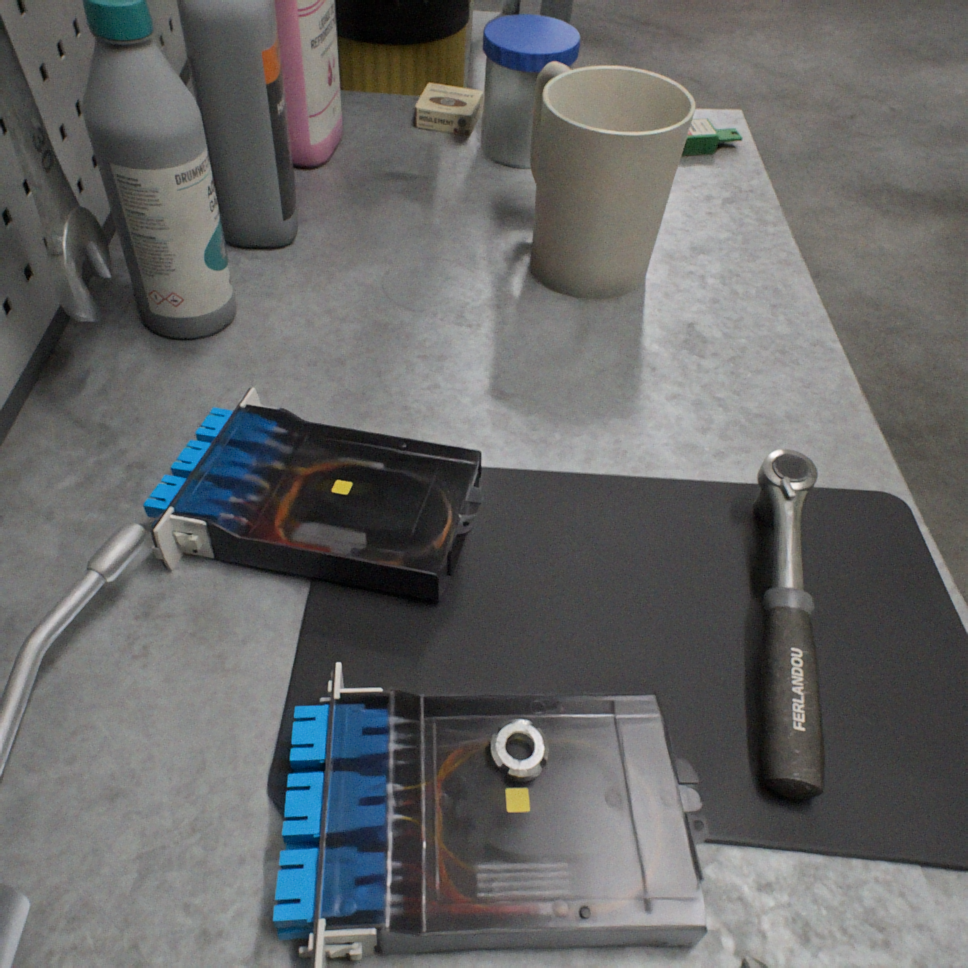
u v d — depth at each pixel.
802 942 0.399
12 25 0.588
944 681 0.489
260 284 0.718
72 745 0.442
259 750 0.443
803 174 2.727
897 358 2.123
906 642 0.505
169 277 0.624
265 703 0.461
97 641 0.482
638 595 0.516
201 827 0.417
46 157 0.518
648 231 0.699
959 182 2.711
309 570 0.506
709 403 0.646
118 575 0.512
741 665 0.487
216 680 0.468
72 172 0.668
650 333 0.702
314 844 0.398
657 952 0.392
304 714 0.417
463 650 0.483
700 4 3.632
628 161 0.643
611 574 0.525
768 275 0.766
